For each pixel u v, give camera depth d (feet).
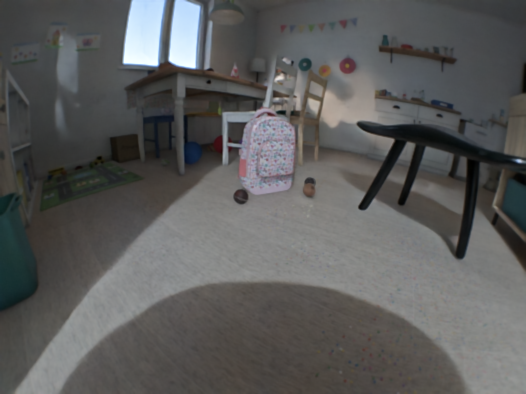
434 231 2.430
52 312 0.864
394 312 1.249
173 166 5.305
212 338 1.091
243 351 1.023
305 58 9.546
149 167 5.163
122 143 5.638
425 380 0.645
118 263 1.618
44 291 0.998
